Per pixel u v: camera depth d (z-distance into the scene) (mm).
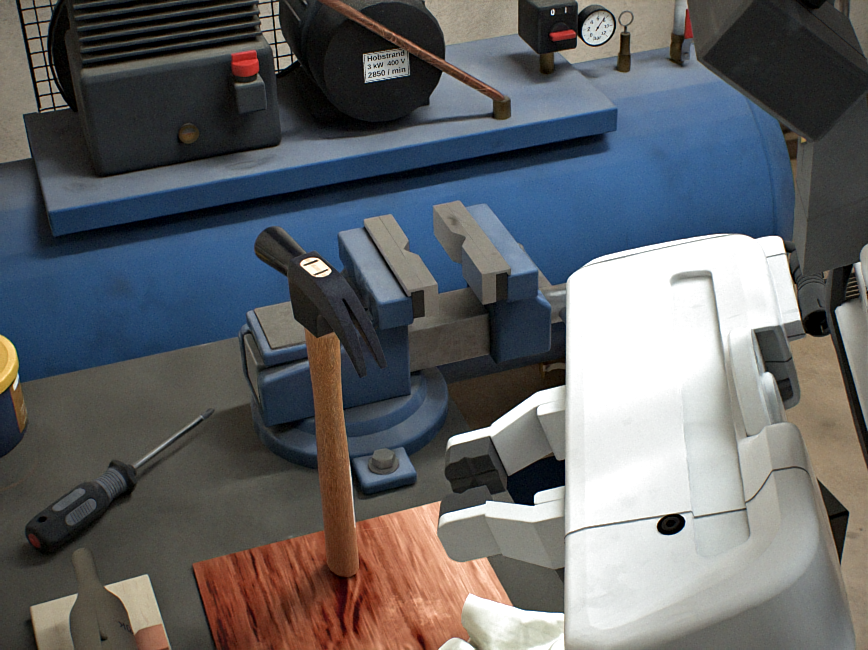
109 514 1170
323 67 2090
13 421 1237
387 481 1175
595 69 2411
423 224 2191
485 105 2252
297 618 1059
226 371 1332
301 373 1184
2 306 2031
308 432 1215
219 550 1130
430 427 1228
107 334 2072
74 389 1316
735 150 2330
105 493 1158
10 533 1154
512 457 494
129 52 2029
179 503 1178
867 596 2251
